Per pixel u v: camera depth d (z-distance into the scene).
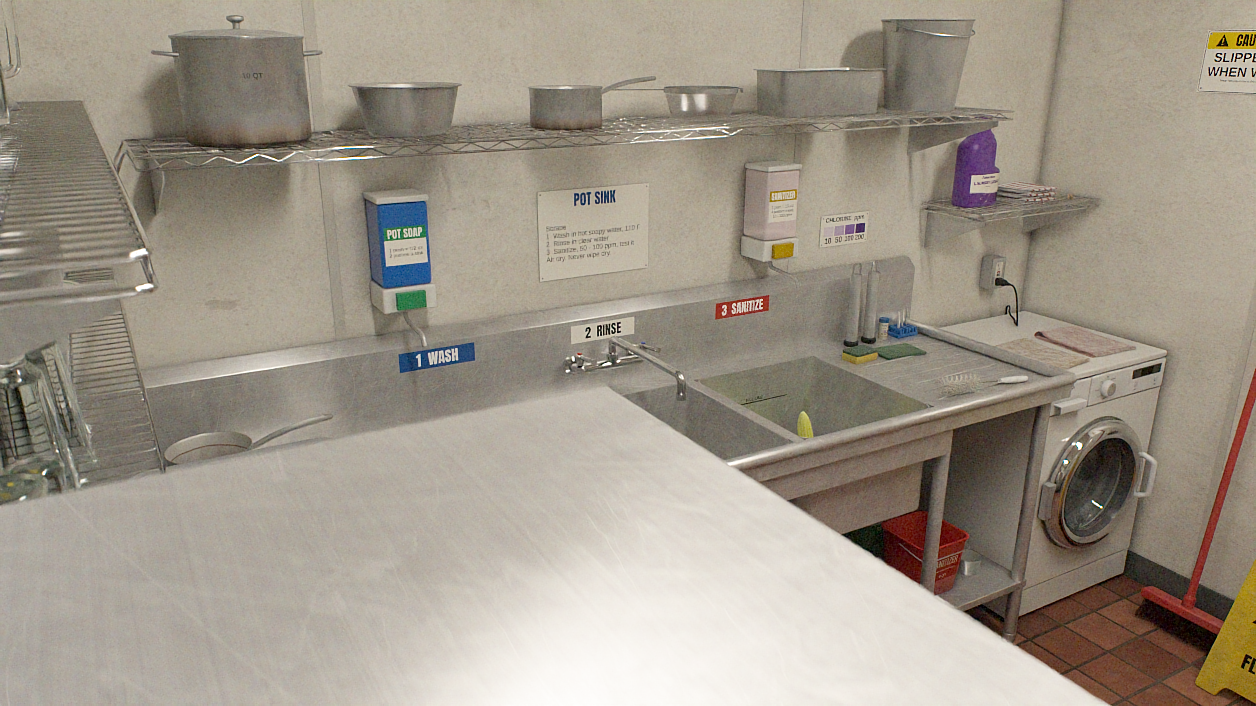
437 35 2.219
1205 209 2.937
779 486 2.254
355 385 2.311
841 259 3.056
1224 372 2.964
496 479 0.431
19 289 1.197
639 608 0.334
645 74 2.518
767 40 2.680
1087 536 3.095
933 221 3.174
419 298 2.241
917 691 0.292
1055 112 3.327
